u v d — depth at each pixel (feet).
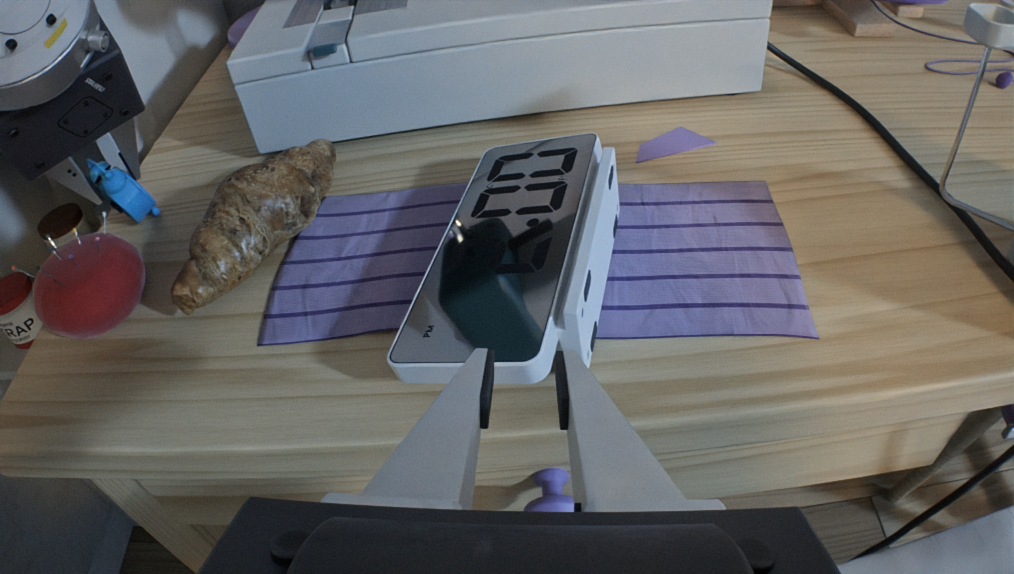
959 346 0.949
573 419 0.468
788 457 1.173
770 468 1.200
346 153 1.549
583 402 0.492
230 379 1.073
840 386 0.931
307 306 1.178
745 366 0.981
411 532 0.186
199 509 1.287
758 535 0.252
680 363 1.001
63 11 0.737
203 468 1.008
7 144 0.903
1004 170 1.263
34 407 1.066
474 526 0.196
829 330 1.010
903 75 1.594
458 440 0.428
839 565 1.167
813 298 1.063
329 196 1.421
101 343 1.170
